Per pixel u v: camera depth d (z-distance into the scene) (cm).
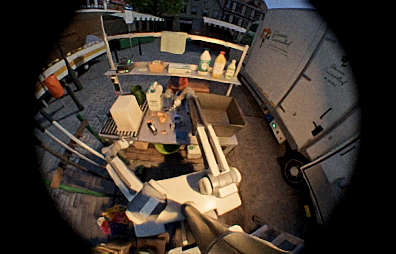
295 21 101.0
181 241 19.2
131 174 37.2
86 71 299.8
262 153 185.1
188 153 125.9
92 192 55.6
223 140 95.6
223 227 9.6
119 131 79.5
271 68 190.9
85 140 136.3
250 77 275.6
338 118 67.6
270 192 134.3
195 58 514.2
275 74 181.4
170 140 86.8
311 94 107.2
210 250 5.4
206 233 9.1
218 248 5.1
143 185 33.8
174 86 123.7
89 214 71.9
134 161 138.9
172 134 91.0
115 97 222.1
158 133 89.1
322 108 90.7
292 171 131.4
